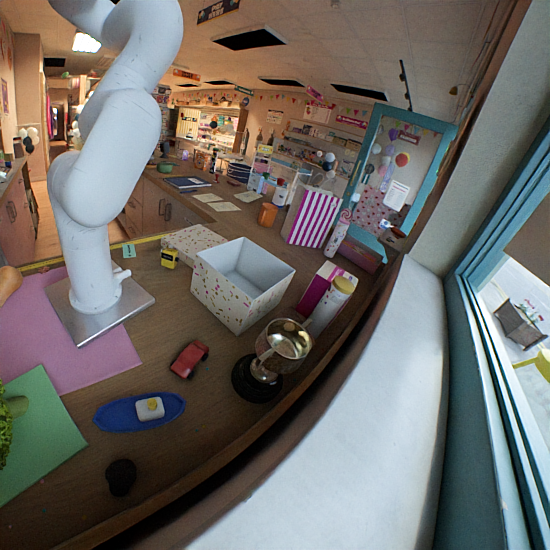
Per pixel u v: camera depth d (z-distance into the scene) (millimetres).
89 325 385
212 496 164
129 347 382
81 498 159
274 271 528
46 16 1643
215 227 860
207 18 1501
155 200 1427
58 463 183
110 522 122
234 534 72
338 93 3896
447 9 637
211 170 1651
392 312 273
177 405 289
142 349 384
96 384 306
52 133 8464
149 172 1441
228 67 4279
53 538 112
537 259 130
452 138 1073
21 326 352
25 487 143
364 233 2056
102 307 417
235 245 569
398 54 1441
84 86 3866
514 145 211
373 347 213
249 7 1576
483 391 107
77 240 323
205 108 8394
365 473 99
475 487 57
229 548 65
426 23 846
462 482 67
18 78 2353
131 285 500
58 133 9385
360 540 62
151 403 251
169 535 108
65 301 418
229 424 289
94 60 4079
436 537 52
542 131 156
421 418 130
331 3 1114
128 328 418
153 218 1523
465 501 56
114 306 438
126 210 2061
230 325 451
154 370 353
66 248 331
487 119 240
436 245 426
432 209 459
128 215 2036
